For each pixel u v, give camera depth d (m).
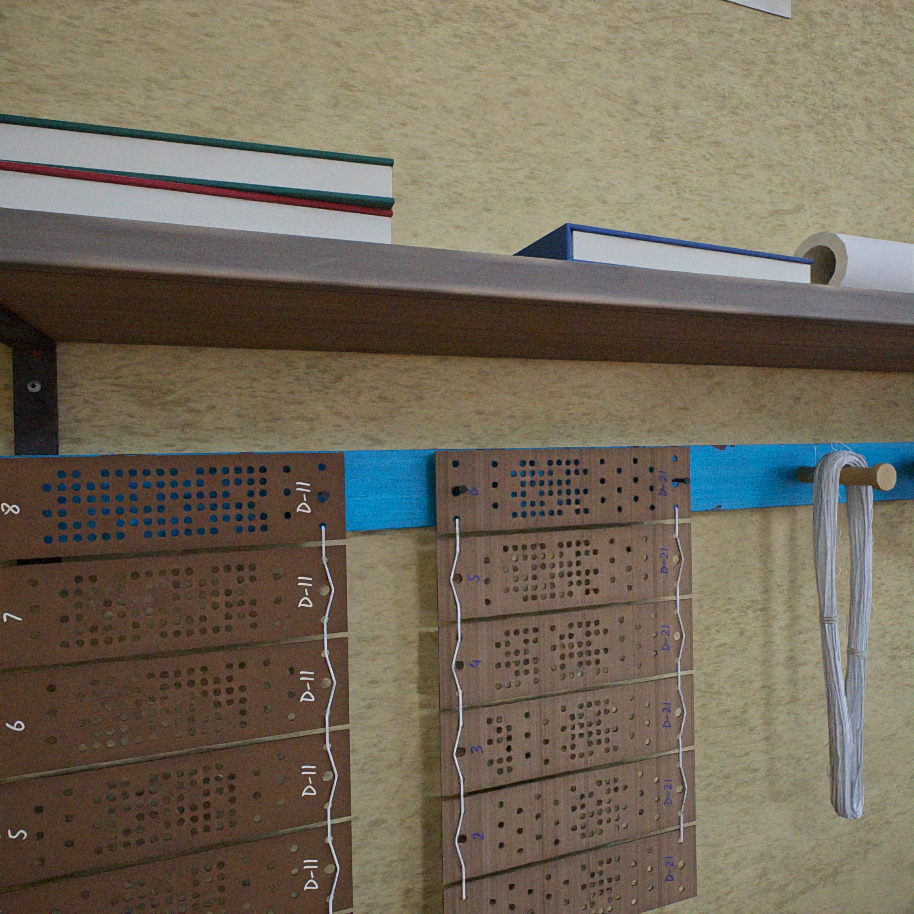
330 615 0.462
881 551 0.697
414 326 0.403
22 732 0.399
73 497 0.422
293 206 0.312
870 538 0.584
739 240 0.633
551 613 0.563
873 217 0.693
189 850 0.465
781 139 0.650
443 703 0.491
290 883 0.453
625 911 0.545
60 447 0.438
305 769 0.456
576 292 0.345
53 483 0.404
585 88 0.575
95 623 0.412
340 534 0.465
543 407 0.561
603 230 0.359
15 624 0.398
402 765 0.518
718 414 0.624
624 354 0.535
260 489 0.446
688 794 0.566
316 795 0.459
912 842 0.713
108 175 0.280
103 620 0.414
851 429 0.682
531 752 0.515
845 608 0.679
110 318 0.364
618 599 0.542
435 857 0.528
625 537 0.545
